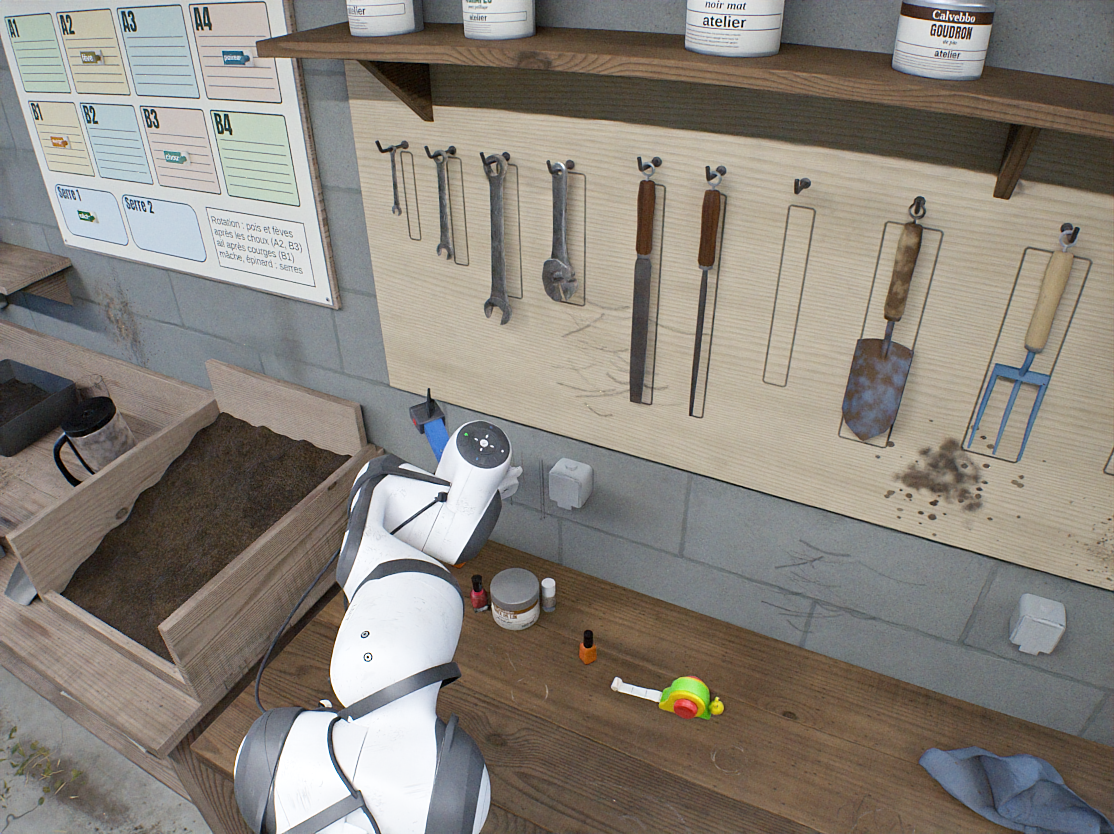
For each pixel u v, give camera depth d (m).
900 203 0.906
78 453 1.742
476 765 0.629
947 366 0.982
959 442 1.028
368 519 0.838
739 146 0.962
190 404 1.896
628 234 1.101
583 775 1.191
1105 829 1.055
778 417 1.144
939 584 1.189
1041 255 0.858
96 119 1.519
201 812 1.508
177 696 1.335
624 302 1.164
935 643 1.252
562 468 1.396
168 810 2.010
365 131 1.217
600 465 1.393
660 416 1.245
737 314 1.088
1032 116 0.646
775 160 0.950
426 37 0.948
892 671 1.328
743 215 1.008
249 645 1.405
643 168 0.978
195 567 1.507
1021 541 1.058
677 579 1.455
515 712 1.290
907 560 1.194
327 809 0.579
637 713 1.284
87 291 1.912
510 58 0.853
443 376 1.427
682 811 1.137
